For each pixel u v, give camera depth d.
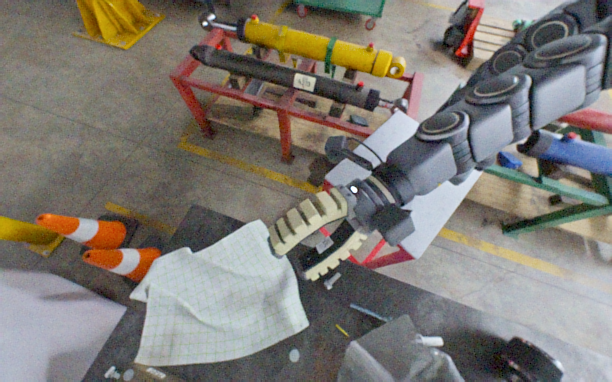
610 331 1.303
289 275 0.614
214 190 1.647
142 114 1.959
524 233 1.557
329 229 1.536
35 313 0.879
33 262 1.395
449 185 0.759
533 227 1.385
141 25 2.509
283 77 1.187
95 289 1.336
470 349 0.556
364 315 0.583
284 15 2.721
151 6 2.739
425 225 0.693
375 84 2.206
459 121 0.187
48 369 0.635
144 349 0.538
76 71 2.185
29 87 2.072
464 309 0.595
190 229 0.674
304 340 0.556
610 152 0.971
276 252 0.185
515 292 1.385
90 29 2.358
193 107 1.549
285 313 0.558
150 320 0.565
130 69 2.217
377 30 2.626
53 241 1.440
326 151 0.273
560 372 0.469
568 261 1.478
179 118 1.948
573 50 0.175
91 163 1.724
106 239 1.358
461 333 0.571
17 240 1.282
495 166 1.115
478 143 0.190
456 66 2.362
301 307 0.586
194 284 0.605
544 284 1.410
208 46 1.249
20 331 0.744
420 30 2.647
